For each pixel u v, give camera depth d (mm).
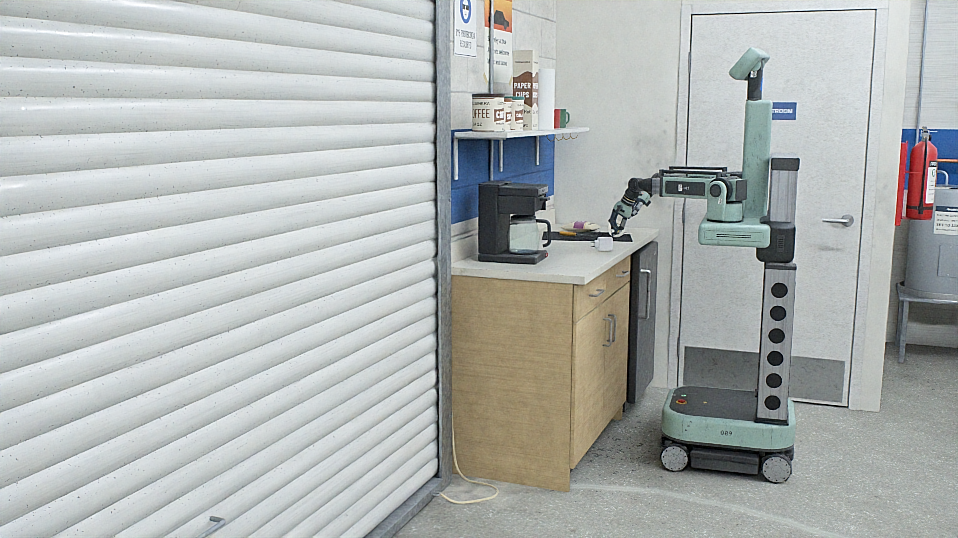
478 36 3965
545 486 3732
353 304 2978
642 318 4515
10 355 1734
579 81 4990
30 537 1805
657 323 5041
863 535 3311
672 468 3895
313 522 2830
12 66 1698
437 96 3432
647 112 4877
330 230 2813
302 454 2757
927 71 5745
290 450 2677
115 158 1959
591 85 4968
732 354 4909
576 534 3329
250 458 2514
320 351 2807
